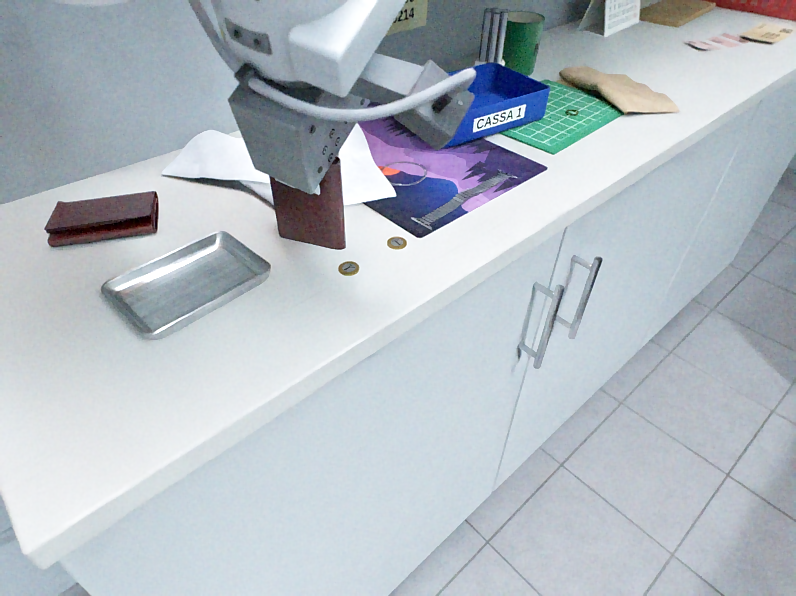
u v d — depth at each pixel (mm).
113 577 449
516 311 760
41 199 658
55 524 358
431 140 375
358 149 736
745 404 1537
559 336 964
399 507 849
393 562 980
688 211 1126
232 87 771
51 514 363
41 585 1028
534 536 1247
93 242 593
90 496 373
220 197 667
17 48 585
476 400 838
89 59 634
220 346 478
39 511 365
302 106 331
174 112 733
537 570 1191
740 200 1435
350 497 698
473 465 1014
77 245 589
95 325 497
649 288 1251
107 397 436
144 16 650
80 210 602
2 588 966
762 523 1279
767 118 1166
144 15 650
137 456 396
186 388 443
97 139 684
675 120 848
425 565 1196
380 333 501
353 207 652
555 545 1232
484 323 705
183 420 419
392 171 715
